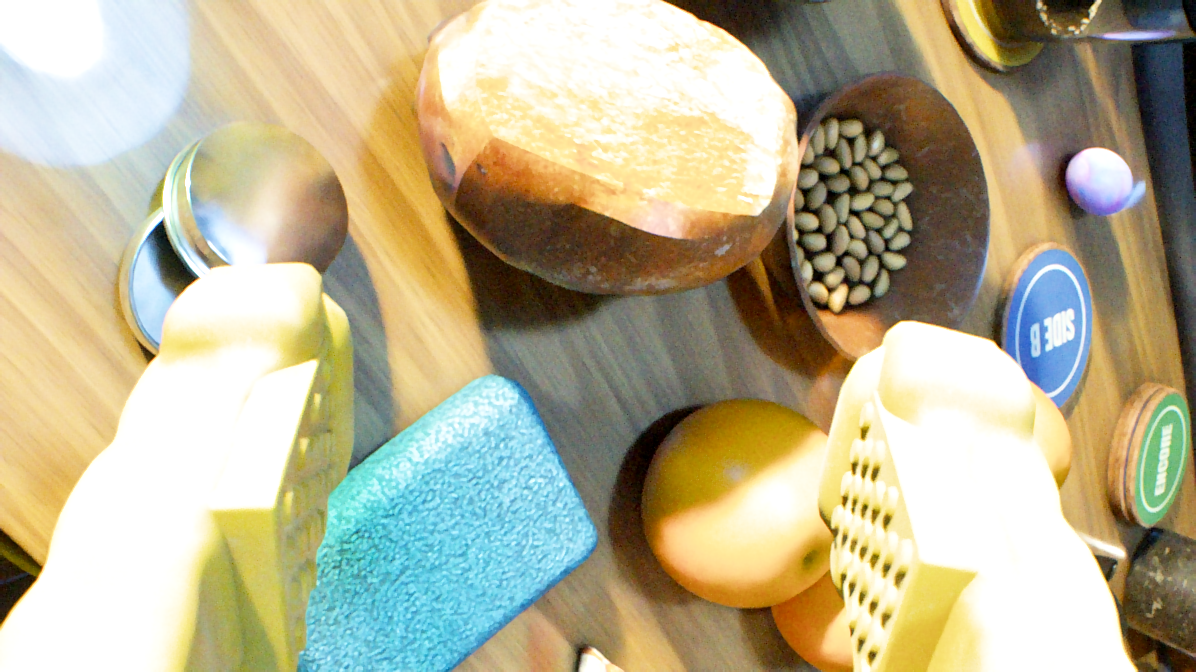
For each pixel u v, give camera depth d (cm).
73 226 19.3
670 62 21.7
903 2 31.8
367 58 21.9
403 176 24.2
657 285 22.6
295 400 7.8
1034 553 7.9
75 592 5.9
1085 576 7.8
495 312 27.9
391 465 25.8
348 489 25.6
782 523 29.5
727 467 29.3
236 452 7.1
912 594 7.6
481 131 19.2
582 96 20.2
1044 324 44.4
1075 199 41.8
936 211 35.0
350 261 24.4
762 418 30.0
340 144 22.6
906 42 32.7
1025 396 9.0
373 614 26.7
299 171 20.9
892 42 32.3
